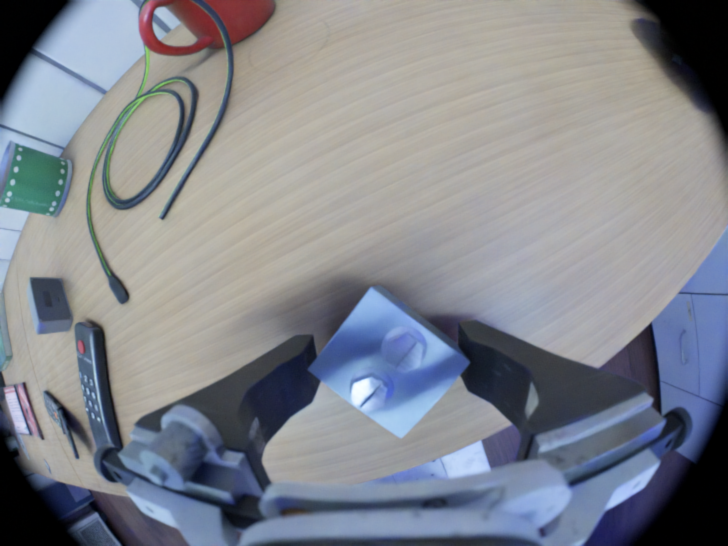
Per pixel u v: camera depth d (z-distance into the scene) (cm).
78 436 20.5
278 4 17.3
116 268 18.6
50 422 22.7
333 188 15.6
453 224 14.5
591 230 13.0
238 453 5.6
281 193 16.1
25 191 15.2
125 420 18.3
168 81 18.4
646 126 11.9
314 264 15.6
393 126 15.2
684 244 11.2
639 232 12.2
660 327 62.9
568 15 13.0
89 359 17.2
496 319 13.9
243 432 6.3
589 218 13.0
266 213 16.2
